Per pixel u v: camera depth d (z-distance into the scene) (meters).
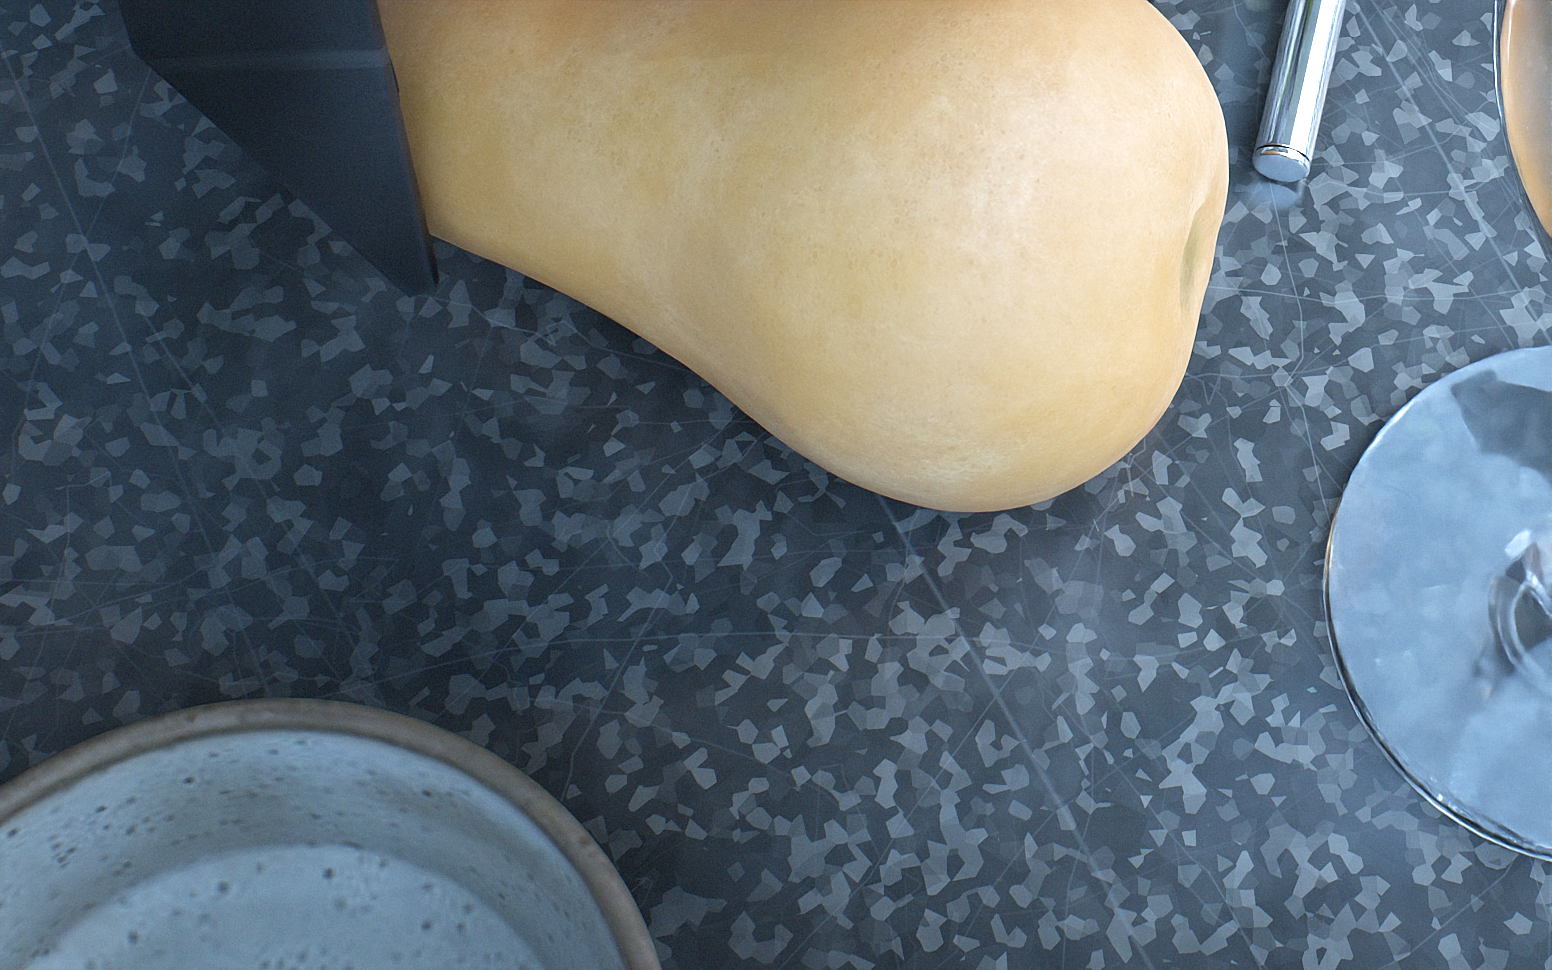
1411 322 0.422
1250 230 0.425
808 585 0.391
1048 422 0.358
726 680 0.384
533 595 0.385
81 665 0.373
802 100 0.357
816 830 0.377
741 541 0.393
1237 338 0.417
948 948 0.372
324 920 0.348
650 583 0.388
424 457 0.392
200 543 0.382
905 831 0.378
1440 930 0.382
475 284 0.404
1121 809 0.384
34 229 0.398
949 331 0.350
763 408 0.368
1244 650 0.396
